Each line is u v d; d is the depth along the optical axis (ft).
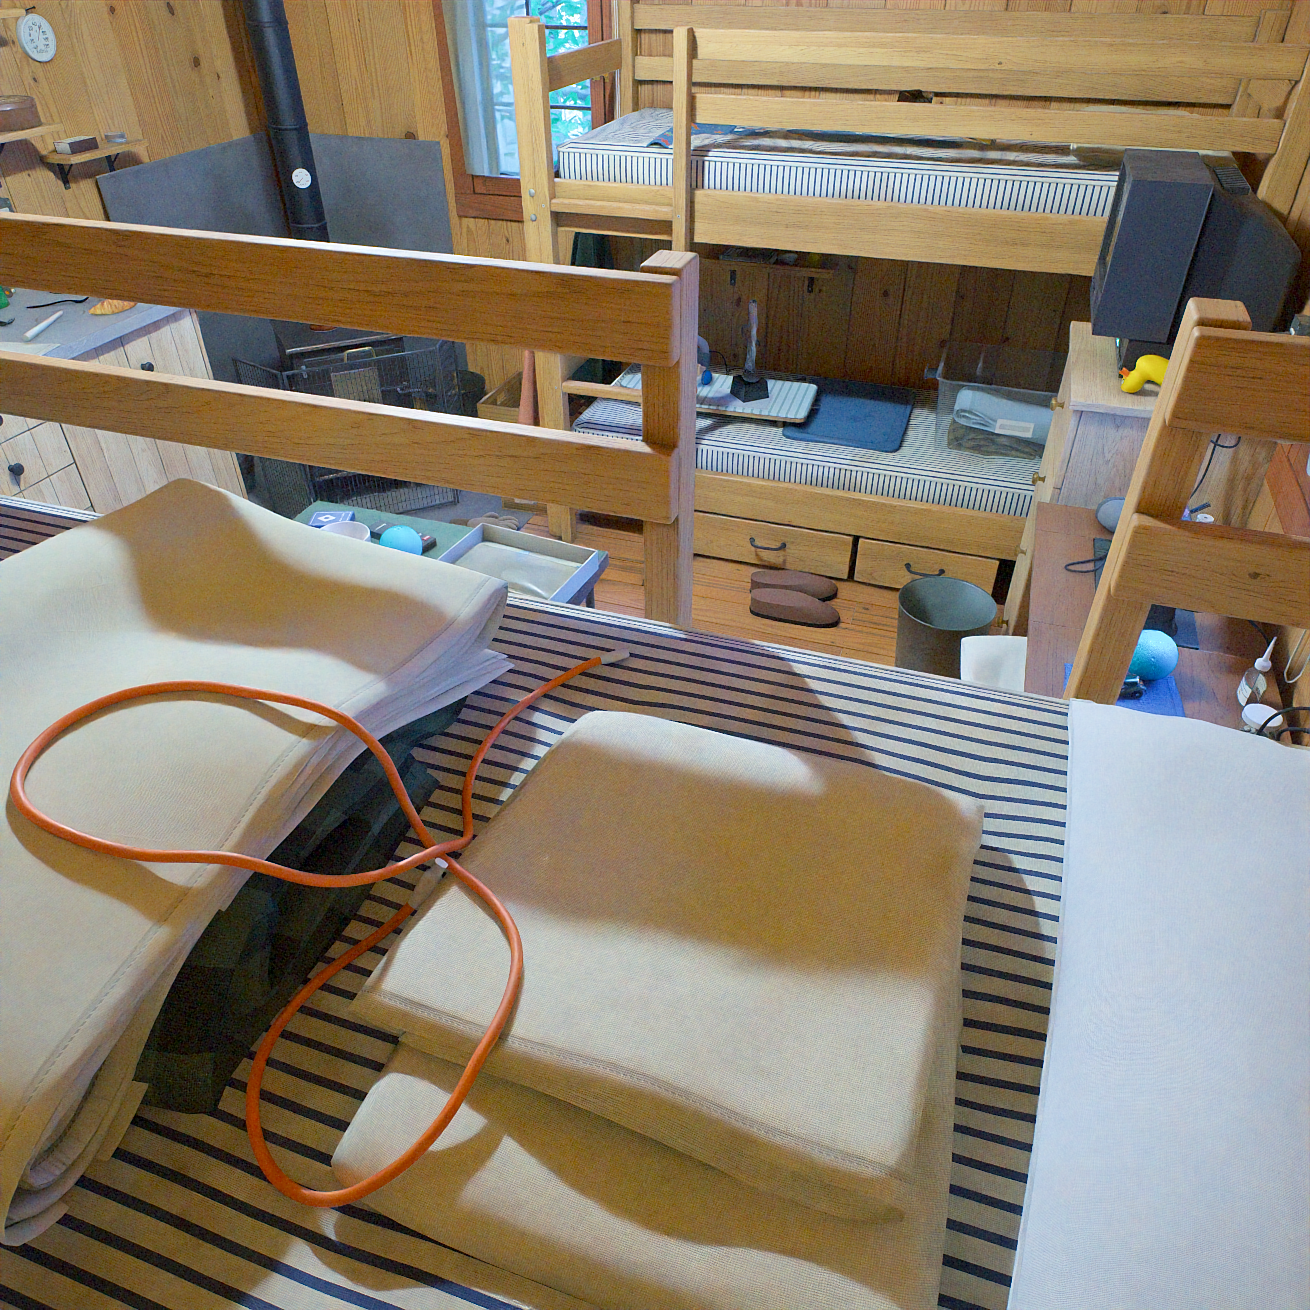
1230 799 2.031
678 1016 1.798
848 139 9.648
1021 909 2.152
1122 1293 1.332
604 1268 1.545
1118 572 2.619
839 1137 1.619
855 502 10.420
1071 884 2.036
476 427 3.022
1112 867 1.975
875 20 10.129
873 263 11.637
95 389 3.442
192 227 12.155
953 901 1.996
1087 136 7.904
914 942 1.923
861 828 2.178
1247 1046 1.544
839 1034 1.781
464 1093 1.694
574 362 11.394
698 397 11.264
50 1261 1.587
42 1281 1.563
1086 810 2.157
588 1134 1.709
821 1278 1.508
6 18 9.630
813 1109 1.663
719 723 2.645
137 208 11.342
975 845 2.115
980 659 7.228
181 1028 1.775
